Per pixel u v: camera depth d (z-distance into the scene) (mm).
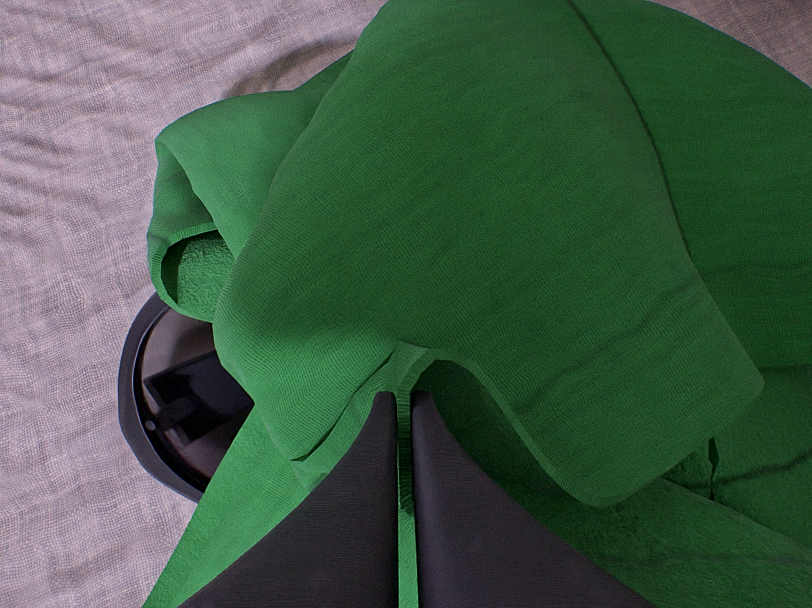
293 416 125
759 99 176
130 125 215
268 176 152
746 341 161
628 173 144
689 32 183
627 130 159
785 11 210
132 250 204
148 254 150
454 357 115
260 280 123
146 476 186
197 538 166
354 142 132
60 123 217
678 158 172
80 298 201
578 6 181
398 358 122
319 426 128
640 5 187
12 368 196
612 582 65
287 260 123
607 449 128
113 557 181
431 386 123
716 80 178
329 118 138
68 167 212
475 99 140
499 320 132
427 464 90
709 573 118
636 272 134
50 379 195
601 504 120
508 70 147
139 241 204
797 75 205
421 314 129
